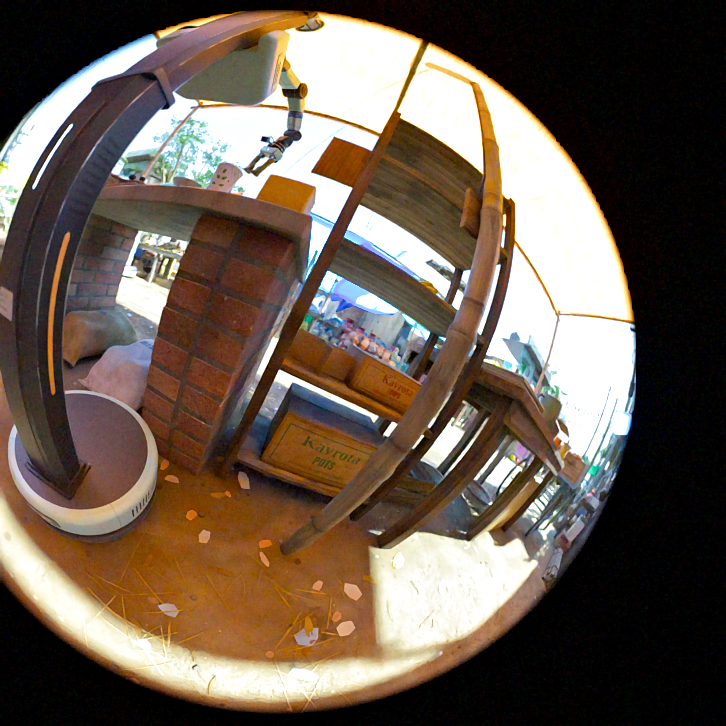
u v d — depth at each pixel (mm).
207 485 586
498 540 446
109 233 784
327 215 2937
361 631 163
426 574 358
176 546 336
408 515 512
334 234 416
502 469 2186
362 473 352
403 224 615
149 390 527
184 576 264
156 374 508
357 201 383
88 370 728
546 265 527
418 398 304
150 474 349
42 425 138
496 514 460
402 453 306
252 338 522
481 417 973
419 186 361
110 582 139
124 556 229
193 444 554
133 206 419
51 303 122
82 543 180
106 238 784
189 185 720
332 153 785
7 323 78
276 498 655
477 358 436
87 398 407
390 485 576
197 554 342
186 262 424
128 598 129
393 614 206
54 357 151
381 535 556
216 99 169
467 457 422
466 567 330
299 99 254
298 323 481
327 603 277
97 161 73
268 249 400
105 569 163
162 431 559
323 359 569
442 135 394
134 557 243
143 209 445
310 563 419
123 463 327
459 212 345
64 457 183
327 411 701
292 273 634
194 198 351
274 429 654
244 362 577
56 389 164
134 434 417
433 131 407
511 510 499
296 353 622
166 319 465
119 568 190
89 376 619
